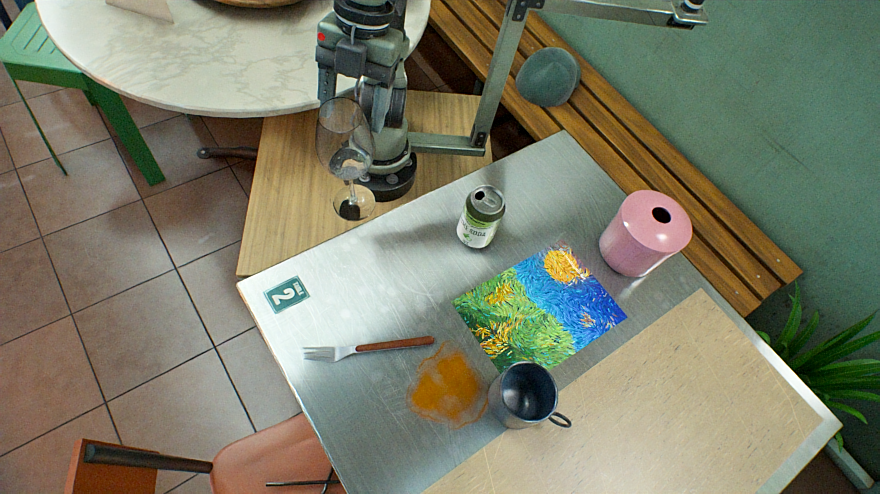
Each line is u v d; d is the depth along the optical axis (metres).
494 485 0.705
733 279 1.307
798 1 1.100
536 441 0.742
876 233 1.172
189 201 1.705
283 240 1.048
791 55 1.157
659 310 0.882
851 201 1.186
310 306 0.796
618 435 0.763
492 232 0.842
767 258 1.357
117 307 1.499
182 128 1.848
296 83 1.022
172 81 0.980
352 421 0.721
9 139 1.725
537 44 1.659
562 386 0.790
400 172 1.119
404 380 0.760
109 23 1.031
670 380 0.819
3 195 1.622
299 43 1.079
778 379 0.847
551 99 1.501
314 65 1.054
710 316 0.889
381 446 0.710
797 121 1.207
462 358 0.789
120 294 1.519
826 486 1.534
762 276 1.324
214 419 1.388
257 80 1.011
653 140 1.516
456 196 0.940
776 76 1.202
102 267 1.552
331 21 0.594
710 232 1.372
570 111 1.527
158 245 1.613
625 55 1.526
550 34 1.695
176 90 0.970
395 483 0.690
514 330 0.824
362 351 0.760
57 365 1.399
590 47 1.622
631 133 1.532
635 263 0.863
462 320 0.821
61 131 1.770
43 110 1.802
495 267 0.878
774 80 1.210
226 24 1.076
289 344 0.762
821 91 1.138
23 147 1.718
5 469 1.265
